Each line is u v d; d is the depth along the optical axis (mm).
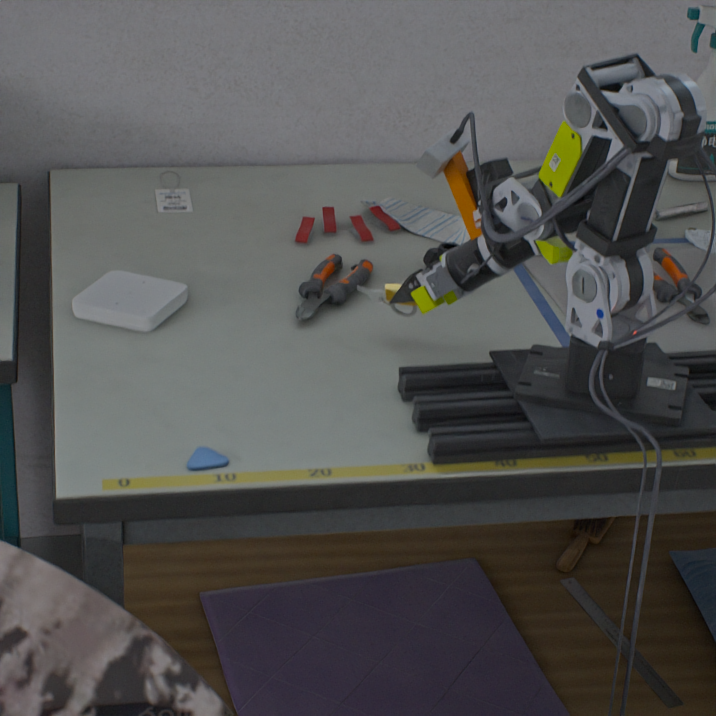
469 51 2503
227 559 2569
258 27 2427
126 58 2413
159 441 1715
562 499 1757
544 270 2168
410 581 2526
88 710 1394
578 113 1662
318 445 1723
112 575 1693
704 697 2311
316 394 1826
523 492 1701
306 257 2176
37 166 2464
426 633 2407
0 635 1483
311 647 2363
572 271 1730
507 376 1807
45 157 2460
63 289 2048
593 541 2653
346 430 1755
